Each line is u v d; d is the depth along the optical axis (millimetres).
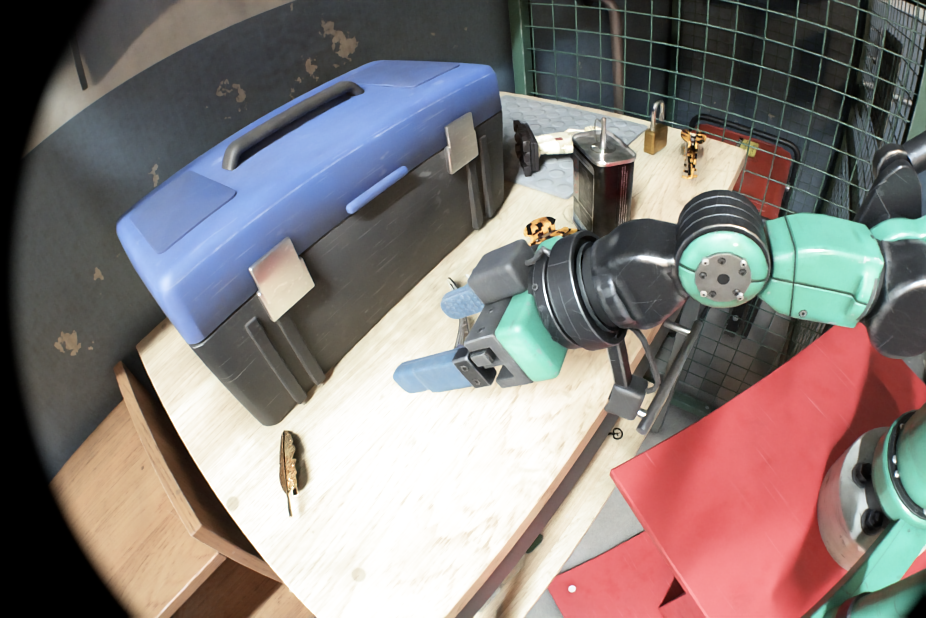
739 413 407
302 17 489
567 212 548
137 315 433
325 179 321
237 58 439
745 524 323
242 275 279
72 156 295
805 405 400
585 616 855
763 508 330
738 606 268
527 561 801
